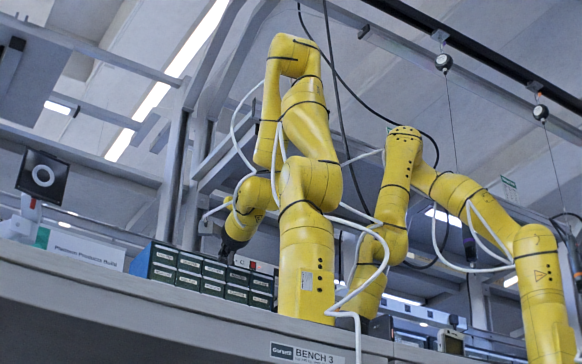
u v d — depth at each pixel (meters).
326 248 1.190
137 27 4.548
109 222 2.422
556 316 1.360
